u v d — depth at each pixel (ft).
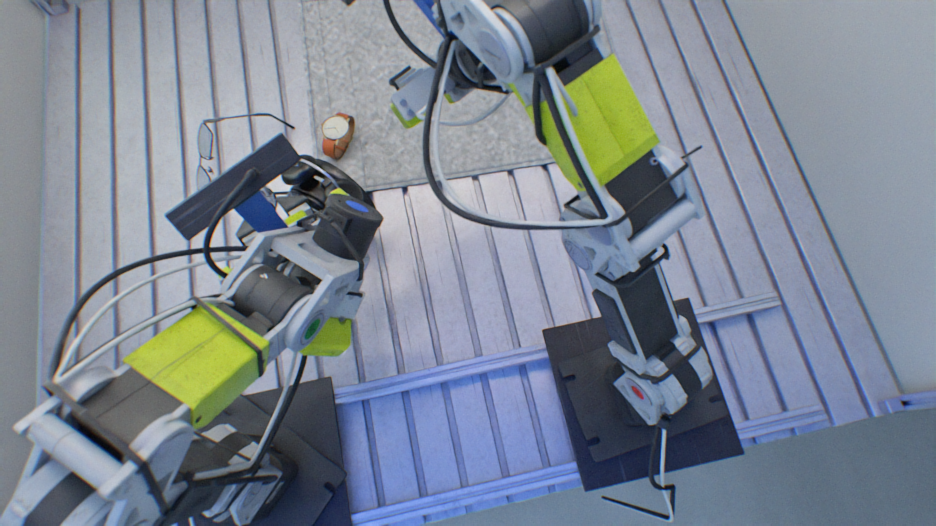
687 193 1.498
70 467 1.189
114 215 2.888
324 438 2.426
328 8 3.248
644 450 2.397
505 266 2.755
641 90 3.067
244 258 1.655
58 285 2.748
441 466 2.466
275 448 2.374
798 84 2.802
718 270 2.737
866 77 2.391
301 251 1.727
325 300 1.689
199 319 1.509
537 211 2.846
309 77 3.099
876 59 2.323
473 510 2.413
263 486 2.044
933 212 2.211
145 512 1.336
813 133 2.769
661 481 2.186
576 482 2.440
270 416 2.431
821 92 2.661
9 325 2.511
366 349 2.633
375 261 2.770
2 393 2.396
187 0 3.294
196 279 2.750
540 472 2.391
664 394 1.969
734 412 2.526
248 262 1.663
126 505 1.240
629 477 2.363
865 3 2.320
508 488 2.375
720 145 2.962
